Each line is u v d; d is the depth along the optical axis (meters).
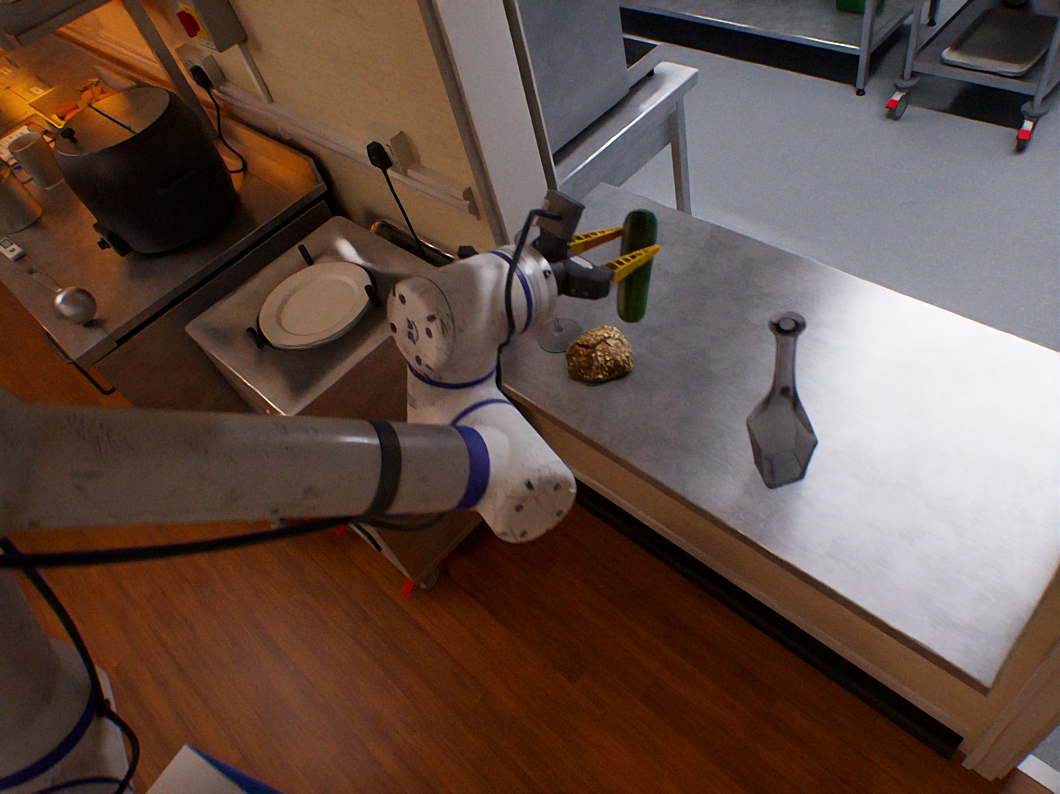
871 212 2.749
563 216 0.847
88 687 0.835
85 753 0.839
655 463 1.167
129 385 1.774
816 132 3.107
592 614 2.006
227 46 1.696
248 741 1.976
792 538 1.047
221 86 1.987
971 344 1.189
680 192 2.151
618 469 1.923
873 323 1.253
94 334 1.698
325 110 1.695
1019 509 1.009
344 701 1.992
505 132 1.370
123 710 2.102
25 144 2.174
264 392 1.511
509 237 1.498
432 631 2.066
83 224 2.016
